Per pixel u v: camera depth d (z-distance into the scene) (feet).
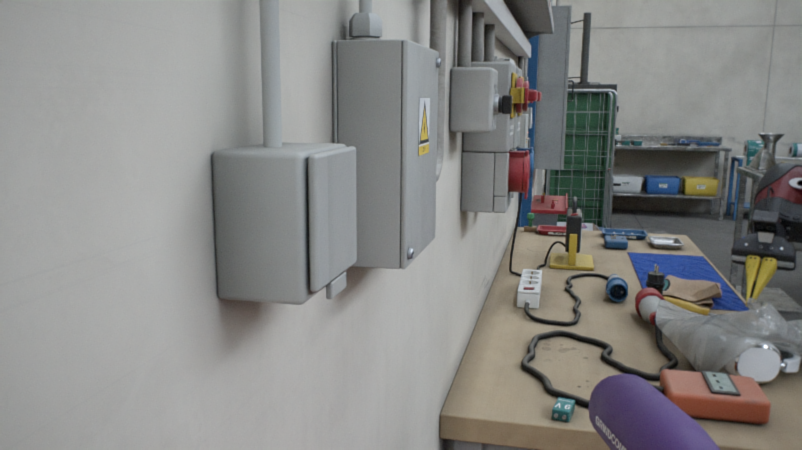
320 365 1.605
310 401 1.550
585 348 4.289
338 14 1.605
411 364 2.646
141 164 0.883
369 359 2.033
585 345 4.342
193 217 1.015
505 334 4.532
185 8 0.965
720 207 26.386
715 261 19.717
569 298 5.373
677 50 27.454
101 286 0.817
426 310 2.898
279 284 1.063
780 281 17.572
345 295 1.769
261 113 1.224
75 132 0.760
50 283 0.734
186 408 1.022
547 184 19.979
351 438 1.889
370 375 2.054
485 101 3.155
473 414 3.374
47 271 0.729
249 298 1.080
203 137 1.031
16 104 0.676
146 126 0.889
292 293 1.061
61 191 0.744
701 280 5.752
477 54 3.703
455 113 3.195
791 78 26.726
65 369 0.764
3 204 0.667
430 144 1.849
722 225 25.501
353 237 1.233
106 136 0.812
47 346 0.735
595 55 28.174
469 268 4.255
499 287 5.671
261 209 1.047
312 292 1.097
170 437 0.983
